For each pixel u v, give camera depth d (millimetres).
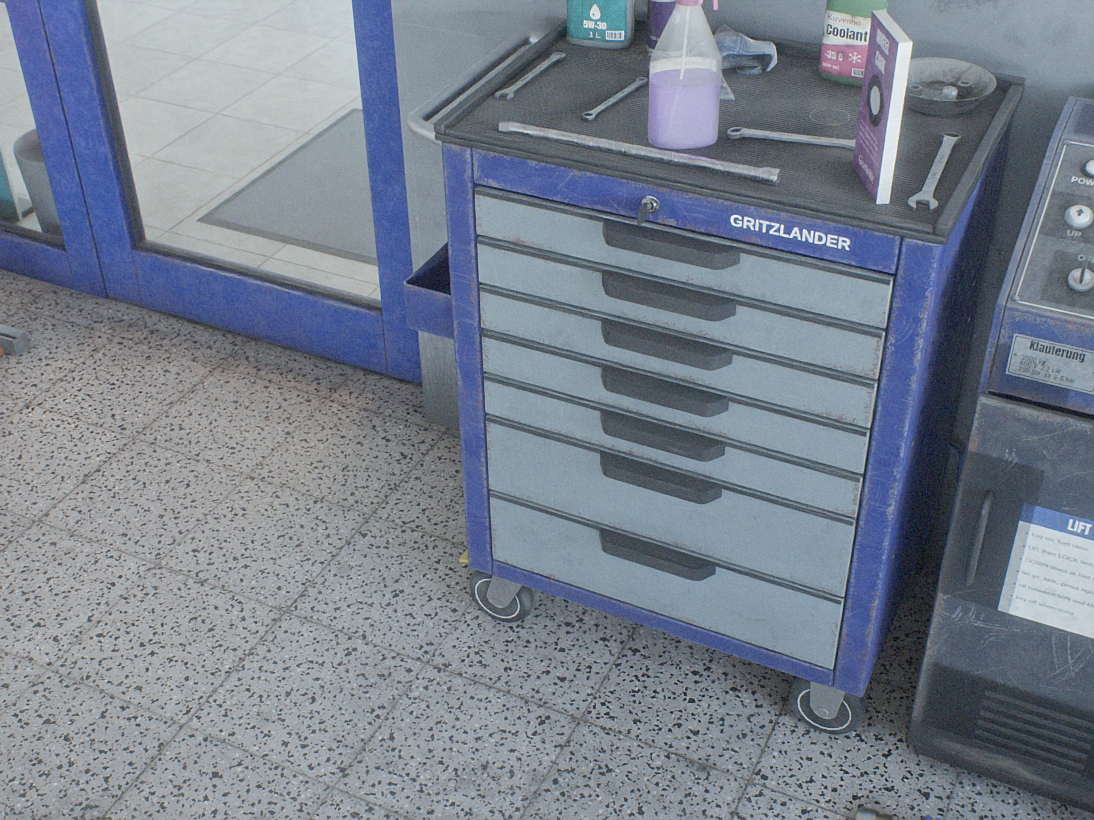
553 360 2082
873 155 1748
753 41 2067
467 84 2125
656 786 2256
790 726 2350
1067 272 1764
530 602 2502
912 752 2302
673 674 2449
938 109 1923
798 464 1978
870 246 1747
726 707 2386
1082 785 2112
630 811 2217
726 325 1907
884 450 1904
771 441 1981
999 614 2007
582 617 2566
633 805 2227
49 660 2503
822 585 2085
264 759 2314
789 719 2363
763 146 1889
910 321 1778
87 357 3282
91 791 2268
